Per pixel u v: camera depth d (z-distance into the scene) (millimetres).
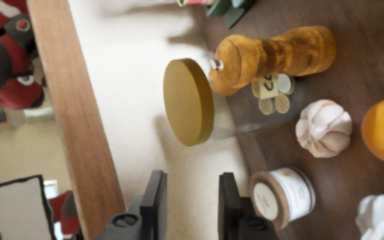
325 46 335
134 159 481
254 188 431
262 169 494
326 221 402
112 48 522
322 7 347
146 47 544
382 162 322
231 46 300
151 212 128
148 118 508
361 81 324
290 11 387
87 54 505
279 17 404
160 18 571
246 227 119
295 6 379
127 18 548
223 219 133
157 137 503
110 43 525
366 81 320
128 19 548
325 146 349
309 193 405
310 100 386
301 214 410
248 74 301
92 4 534
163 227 152
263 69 311
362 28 313
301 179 410
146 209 128
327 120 336
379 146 265
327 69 357
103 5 540
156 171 162
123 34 537
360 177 347
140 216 125
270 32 422
